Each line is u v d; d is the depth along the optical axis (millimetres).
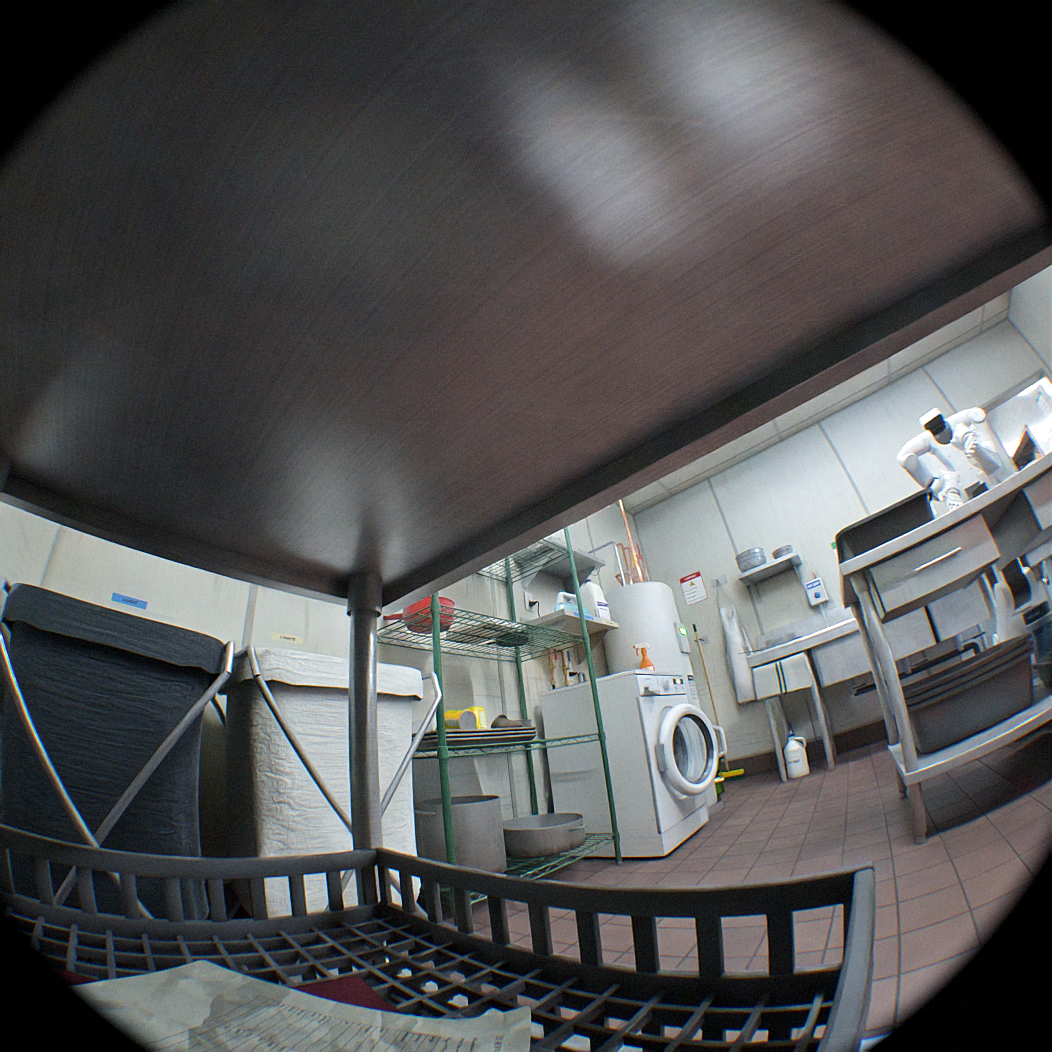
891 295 256
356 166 180
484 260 248
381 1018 156
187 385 292
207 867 270
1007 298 1674
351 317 273
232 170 161
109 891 366
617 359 333
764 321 297
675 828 1508
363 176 187
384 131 165
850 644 2174
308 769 728
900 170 153
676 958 607
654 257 250
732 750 2996
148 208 160
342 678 924
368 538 552
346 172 182
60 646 503
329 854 367
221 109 126
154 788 542
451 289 265
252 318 255
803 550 3097
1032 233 128
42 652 470
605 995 179
